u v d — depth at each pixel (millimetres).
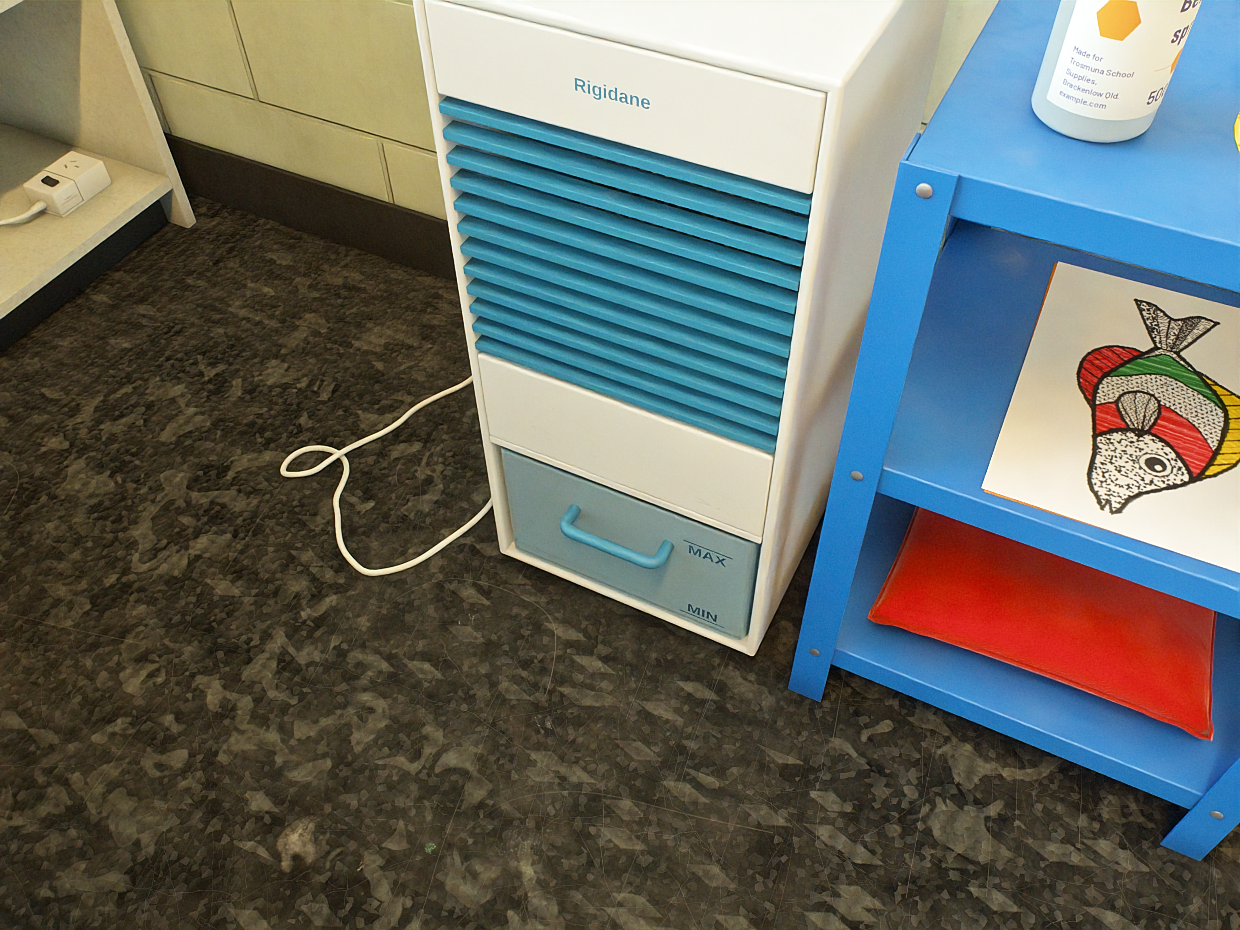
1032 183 619
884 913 955
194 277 1544
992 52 717
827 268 755
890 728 1073
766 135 664
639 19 668
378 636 1148
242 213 1643
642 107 691
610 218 782
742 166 688
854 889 969
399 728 1077
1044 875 976
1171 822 1008
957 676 998
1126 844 994
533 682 1110
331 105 1412
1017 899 963
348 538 1234
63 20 1417
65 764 1055
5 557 1220
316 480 1292
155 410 1370
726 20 666
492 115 758
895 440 841
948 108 672
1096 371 887
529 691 1103
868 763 1049
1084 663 949
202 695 1103
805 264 719
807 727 1074
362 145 1438
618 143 733
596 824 1011
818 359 846
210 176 1624
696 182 713
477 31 709
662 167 717
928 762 1049
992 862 984
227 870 985
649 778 1040
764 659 1126
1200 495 800
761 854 991
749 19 667
